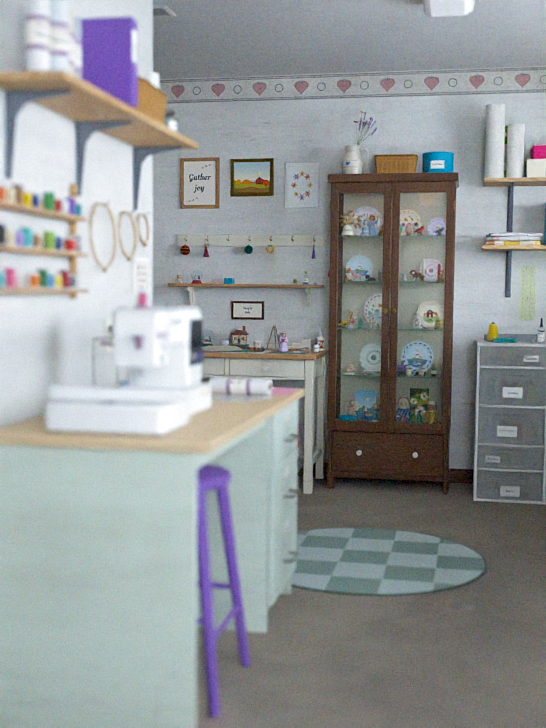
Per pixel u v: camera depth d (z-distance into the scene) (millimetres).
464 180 5446
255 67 5428
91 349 3045
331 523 4570
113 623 2301
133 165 3378
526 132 5361
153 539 2266
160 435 2309
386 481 5598
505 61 5226
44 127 2673
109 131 3052
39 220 2656
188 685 2275
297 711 2521
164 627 2276
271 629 3130
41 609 2336
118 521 2280
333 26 4572
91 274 3030
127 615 2293
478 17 4398
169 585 2266
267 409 2847
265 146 5657
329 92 5559
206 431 2391
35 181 2626
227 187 5720
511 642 3036
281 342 5363
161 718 2294
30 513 2324
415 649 2968
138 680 2299
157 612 2277
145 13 3461
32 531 2326
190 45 4955
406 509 4881
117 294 3257
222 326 5787
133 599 2287
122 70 2690
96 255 2977
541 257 5393
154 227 5827
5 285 2399
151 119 2907
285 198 5637
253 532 3081
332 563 3881
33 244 2528
